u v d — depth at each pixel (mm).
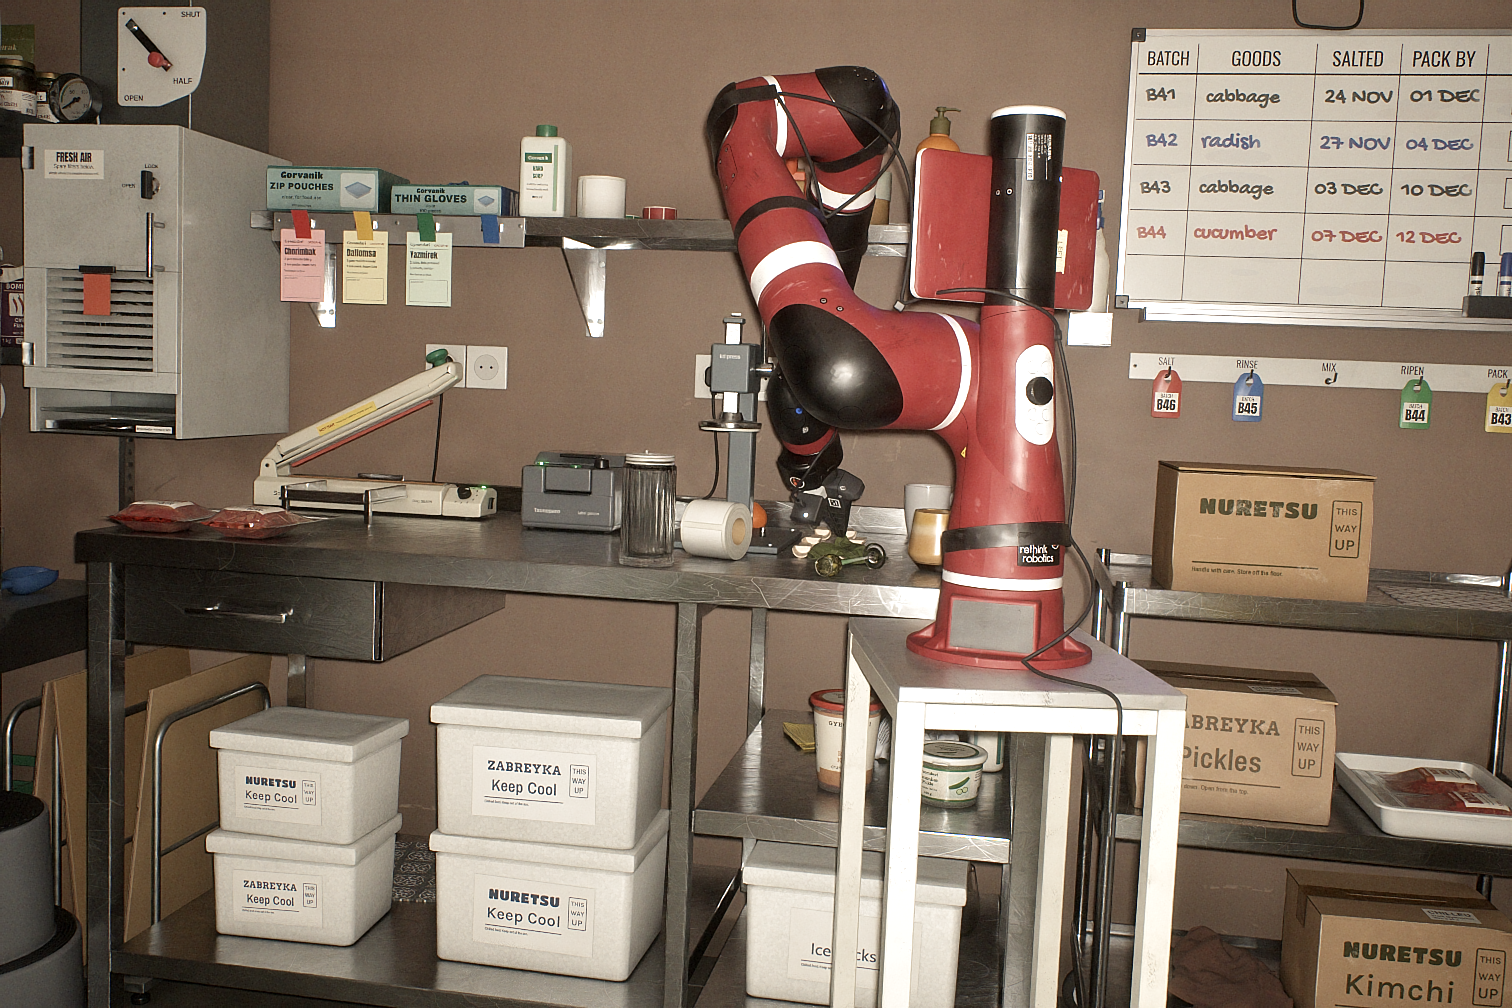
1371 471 2534
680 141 2706
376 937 2350
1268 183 2511
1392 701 2558
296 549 2130
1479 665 2528
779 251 1602
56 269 2527
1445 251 2469
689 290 2725
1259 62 2498
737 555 2179
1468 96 2443
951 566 1592
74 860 2530
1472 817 2126
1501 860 2051
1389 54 2460
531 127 2755
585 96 2732
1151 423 2594
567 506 2463
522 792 2211
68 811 2521
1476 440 2500
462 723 2210
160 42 2551
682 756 2062
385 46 2794
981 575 1560
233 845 2306
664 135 2711
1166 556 2272
